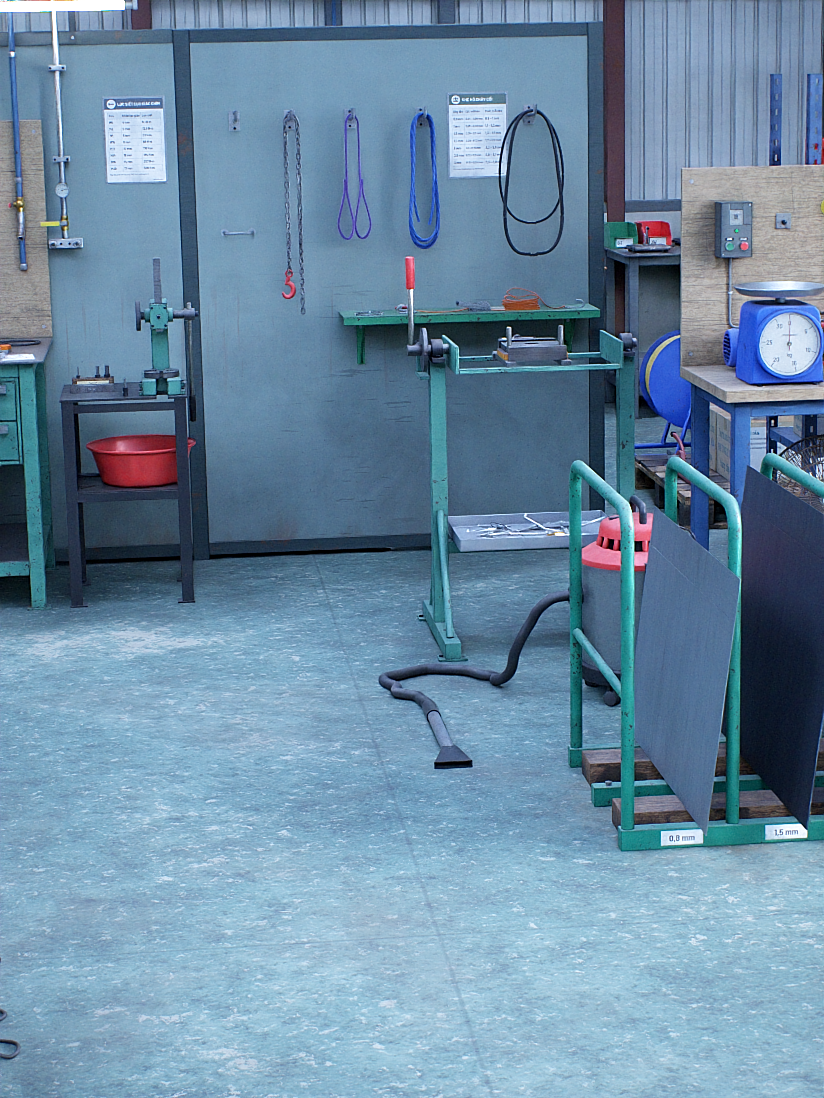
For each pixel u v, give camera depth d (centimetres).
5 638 741.3
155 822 554.6
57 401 837.9
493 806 561.6
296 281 838.9
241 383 844.1
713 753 517.1
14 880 516.3
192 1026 434.8
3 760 607.8
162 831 547.9
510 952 468.2
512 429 859.0
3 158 815.9
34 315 828.2
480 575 820.1
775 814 539.2
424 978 455.6
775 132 762.5
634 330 1170.6
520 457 861.5
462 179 838.2
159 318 772.9
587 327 854.4
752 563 582.1
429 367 710.2
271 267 836.8
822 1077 407.4
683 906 491.9
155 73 818.4
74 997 449.6
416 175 836.0
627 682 519.6
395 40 825.4
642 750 584.1
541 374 856.0
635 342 716.2
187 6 1190.8
